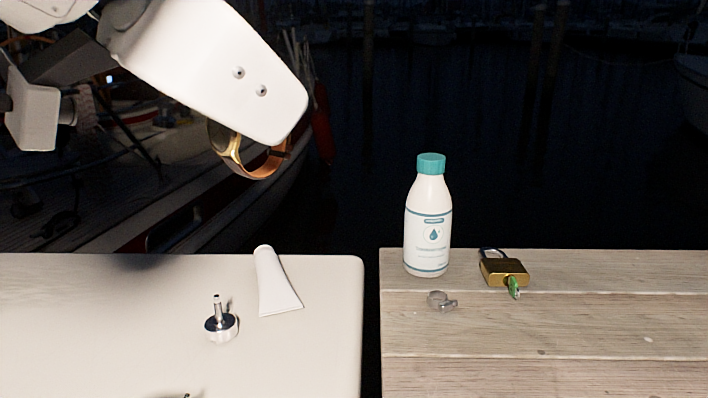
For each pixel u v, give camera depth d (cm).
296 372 41.1
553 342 44.9
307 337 45.6
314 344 44.6
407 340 45.2
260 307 47.8
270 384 39.8
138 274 56.9
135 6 24.9
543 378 40.4
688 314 49.1
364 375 260.6
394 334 46.0
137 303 51.1
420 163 52.3
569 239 419.8
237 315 49.0
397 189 542.5
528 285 54.4
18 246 189.2
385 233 432.0
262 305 48.0
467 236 425.8
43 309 50.1
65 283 55.0
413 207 53.4
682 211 479.8
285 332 46.3
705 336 45.7
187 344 44.7
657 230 437.2
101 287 54.1
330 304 50.9
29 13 20.0
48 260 60.2
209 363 42.2
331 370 41.3
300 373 41.0
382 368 41.8
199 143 316.8
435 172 51.9
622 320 48.1
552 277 56.1
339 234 430.1
